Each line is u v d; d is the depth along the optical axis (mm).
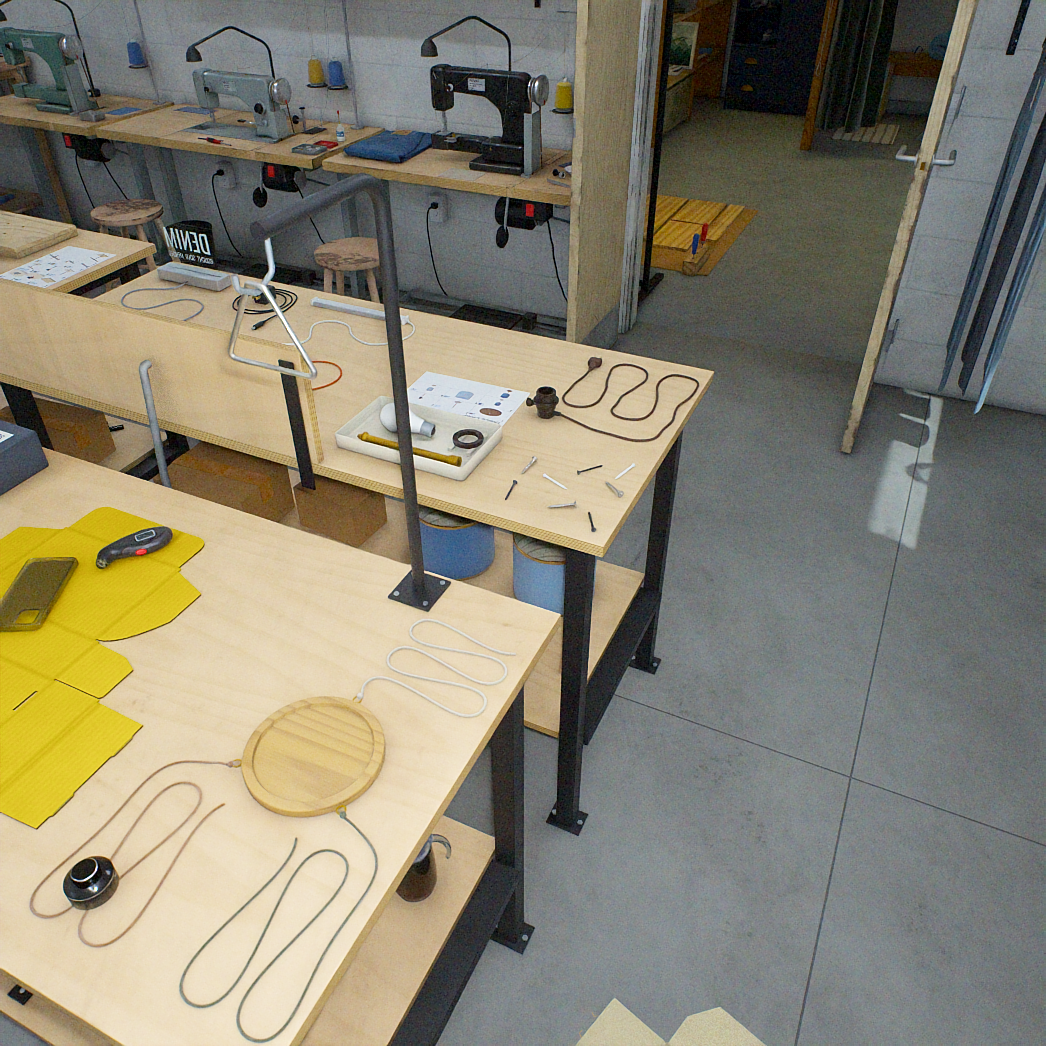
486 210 3898
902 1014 1628
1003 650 2365
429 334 1984
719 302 4207
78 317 1629
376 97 3826
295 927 888
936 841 1911
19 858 952
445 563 2121
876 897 1810
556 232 3809
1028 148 2897
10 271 2195
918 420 3322
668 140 6579
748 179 5781
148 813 995
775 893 1818
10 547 1376
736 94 7228
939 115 2440
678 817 1962
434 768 1041
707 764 2076
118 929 888
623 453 1585
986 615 2473
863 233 4948
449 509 1479
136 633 1222
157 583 1306
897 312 3370
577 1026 1615
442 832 1600
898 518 2835
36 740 1075
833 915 1780
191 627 1235
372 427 1658
